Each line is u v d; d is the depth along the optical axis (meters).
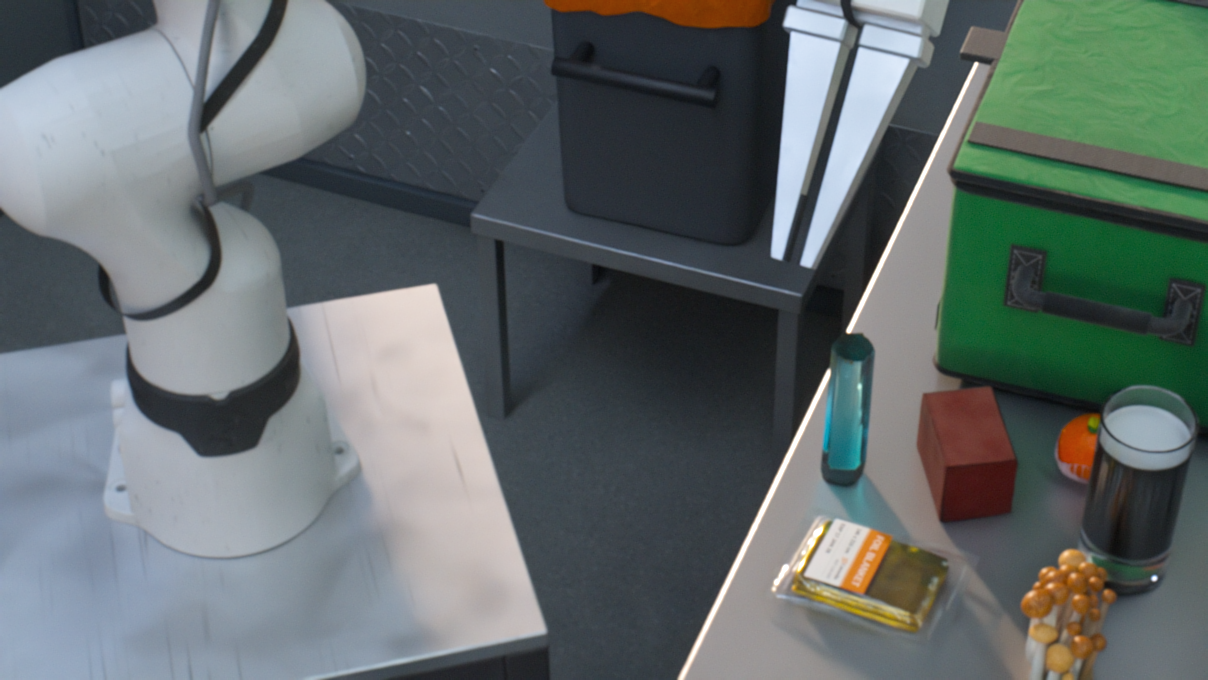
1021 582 1.365
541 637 1.410
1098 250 1.429
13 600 1.392
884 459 1.457
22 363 1.597
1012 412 1.505
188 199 1.306
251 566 1.438
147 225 1.286
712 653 1.299
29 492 1.480
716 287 2.463
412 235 3.006
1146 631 1.333
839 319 2.906
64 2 3.055
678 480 2.621
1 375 1.583
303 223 3.013
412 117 2.973
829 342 2.864
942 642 1.317
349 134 3.026
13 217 1.262
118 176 1.257
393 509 1.496
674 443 2.678
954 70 2.666
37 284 2.855
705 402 2.747
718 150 2.424
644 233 2.512
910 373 1.536
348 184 3.059
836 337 2.873
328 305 1.683
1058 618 1.313
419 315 1.681
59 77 1.260
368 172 3.052
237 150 1.306
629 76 2.333
